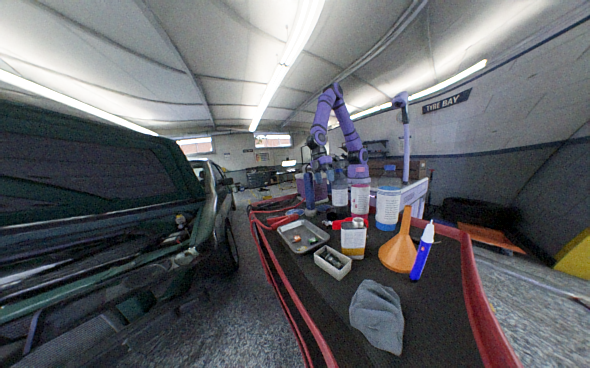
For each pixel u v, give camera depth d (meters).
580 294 0.187
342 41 1.876
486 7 1.829
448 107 1.630
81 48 1.916
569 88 1.192
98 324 0.469
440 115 1.732
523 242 1.118
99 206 0.716
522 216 1.218
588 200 0.906
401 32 1.607
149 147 0.574
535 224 1.092
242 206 3.666
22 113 0.431
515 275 0.206
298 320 0.400
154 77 2.188
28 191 0.586
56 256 0.604
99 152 0.528
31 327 0.371
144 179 0.705
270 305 0.865
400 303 0.180
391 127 2.597
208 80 2.455
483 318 0.141
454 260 0.238
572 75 1.188
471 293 0.171
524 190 1.312
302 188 0.849
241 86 3.006
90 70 2.187
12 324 0.407
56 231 0.743
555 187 1.081
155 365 0.604
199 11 1.425
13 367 0.429
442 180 1.928
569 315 0.710
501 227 1.285
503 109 1.340
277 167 7.717
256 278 1.150
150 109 3.083
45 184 0.586
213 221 0.862
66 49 1.966
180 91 2.597
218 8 1.366
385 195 0.395
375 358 0.128
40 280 0.486
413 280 0.209
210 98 3.207
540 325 0.657
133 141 0.527
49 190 0.599
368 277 0.254
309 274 0.287
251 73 2.560
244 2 1.359
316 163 0.511
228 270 0.988
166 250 0.558
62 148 0.497
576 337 0.647
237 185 6.360
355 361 0.127
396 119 2.410
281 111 5.266
